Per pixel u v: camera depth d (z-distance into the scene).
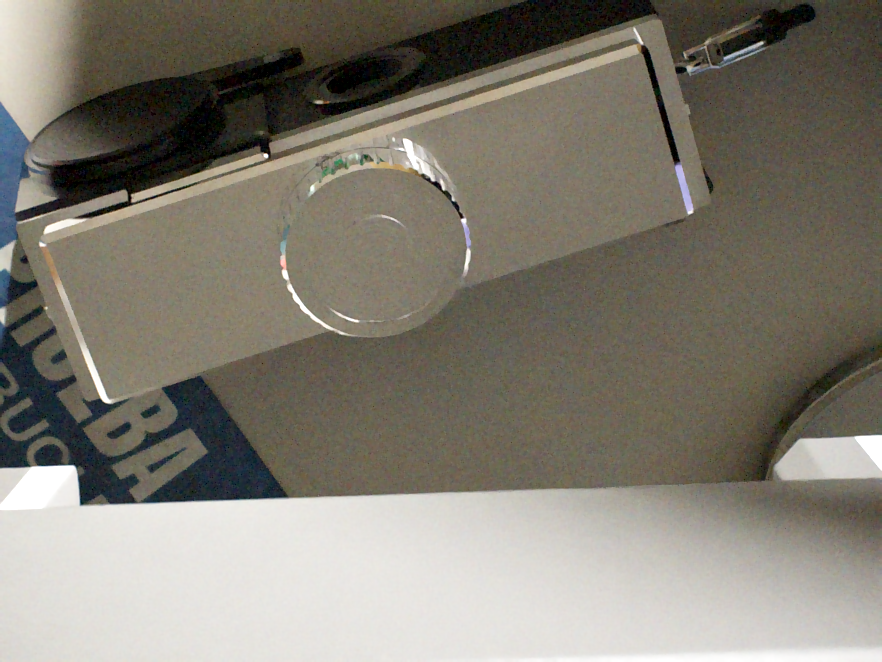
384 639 0.109
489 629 0.109
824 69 0.381
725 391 0.400
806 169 0.387
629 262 0.392
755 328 0.396
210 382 0.397
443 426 0.401
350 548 0.120
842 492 0.125
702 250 0.391
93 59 0.378
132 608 0.114
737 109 0.383
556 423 0.401
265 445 0.401
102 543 0.122
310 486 0.404
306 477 0.404
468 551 0.119
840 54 0.380
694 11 0.377
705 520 0.122
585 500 0.125
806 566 0.115
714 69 0.381
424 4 0.376
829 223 0.390
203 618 0.112
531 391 0.399
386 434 0.401
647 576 0.115
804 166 0.386
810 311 0.395
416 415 0.400
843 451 0.184
